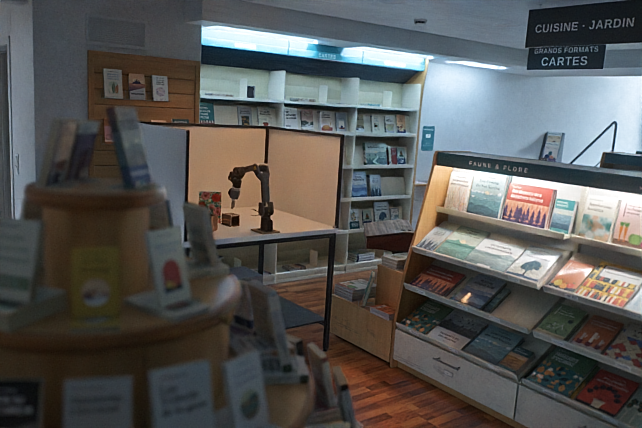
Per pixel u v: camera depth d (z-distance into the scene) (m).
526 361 3.476
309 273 6.282
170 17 4.733
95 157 4.558
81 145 1.808
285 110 5.854
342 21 5.340
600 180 3.233
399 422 3.485
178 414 1.421
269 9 4.894
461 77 7.524
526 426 3.379
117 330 1.468
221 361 1.796
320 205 4.438
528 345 3.631
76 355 1.467
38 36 4.207
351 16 5.181
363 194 6.578
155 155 3.830
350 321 4.546
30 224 1.491
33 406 1.314
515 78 8.152
